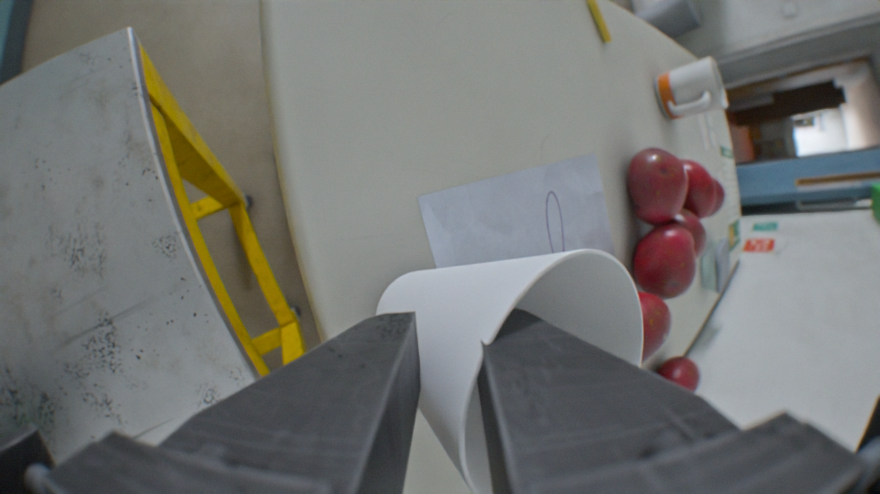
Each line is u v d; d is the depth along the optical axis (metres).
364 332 0.079
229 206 0.564
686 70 0.350
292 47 0.154
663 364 0.358
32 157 0.078
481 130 0.220
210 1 0.669
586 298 0.122
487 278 0.094
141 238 0.111
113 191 0.104
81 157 0.094
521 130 0.240
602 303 0.117
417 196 0.193
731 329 0.500
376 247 0.179
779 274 0.610
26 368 0.071
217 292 0.150
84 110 0.093
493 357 0.061
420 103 0.196
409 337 0.079
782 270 0.621
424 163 0.196
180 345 0.118
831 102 2.798
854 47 1.188
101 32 0.504
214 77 0.697
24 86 0.071
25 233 0.077
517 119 0.238
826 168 1.016
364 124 0.177
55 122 0.084
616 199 0.311
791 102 3.447
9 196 0.071
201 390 0.121
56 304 0.085
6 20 0.250
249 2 0.731
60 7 0.411
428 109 0.198
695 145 0.497
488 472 0.091
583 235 0.276
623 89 0.340
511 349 0.064
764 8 1.226
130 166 0.108
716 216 0.565
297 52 0.156
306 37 0.158
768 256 0.739
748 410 0.300
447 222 0.203
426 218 0.195
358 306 0.172
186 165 0.250
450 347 0.081
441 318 0.095
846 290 0.394
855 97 3.438
